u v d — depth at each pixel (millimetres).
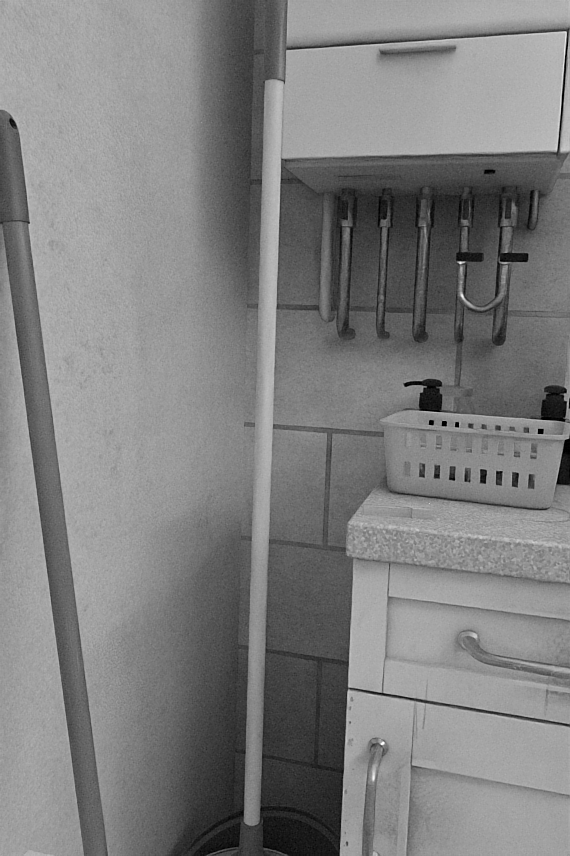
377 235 1293
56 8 743
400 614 744
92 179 830
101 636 925
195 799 1294
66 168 780
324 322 1338
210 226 1175
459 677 728
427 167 1038
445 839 761
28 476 753
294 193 1324
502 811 741
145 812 1092
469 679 725
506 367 1262
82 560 868
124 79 883
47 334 768
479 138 954
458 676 728
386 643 752
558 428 895
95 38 816
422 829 767
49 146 748
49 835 840
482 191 1199
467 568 697
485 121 949
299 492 1392
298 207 1325
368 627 747
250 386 1392
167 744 1155
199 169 1117
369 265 1304
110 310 890
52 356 779
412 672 740
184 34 1034
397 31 966
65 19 759
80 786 714
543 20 918
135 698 1032
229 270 1272
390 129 982
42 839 827
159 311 1019
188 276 1106
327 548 1390
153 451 1032
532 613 701
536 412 1258
